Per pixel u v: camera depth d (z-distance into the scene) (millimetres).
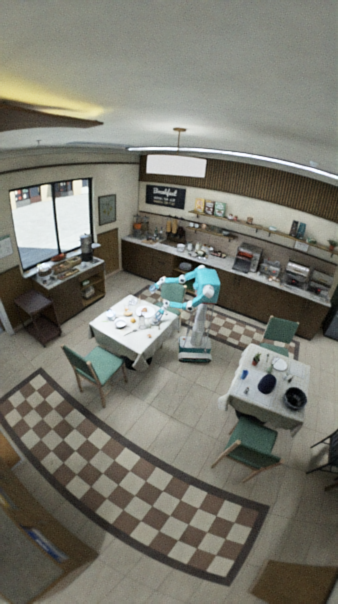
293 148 1478
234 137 1639
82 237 3523
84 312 3863
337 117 539
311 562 642
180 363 3095
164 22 223
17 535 452
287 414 1671
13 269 2814
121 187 4323
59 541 670
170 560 900
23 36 164
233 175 3661
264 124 1009
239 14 169
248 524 1217
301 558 728
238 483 1639
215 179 3868
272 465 1249
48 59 310
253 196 3653
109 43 298
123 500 1423
